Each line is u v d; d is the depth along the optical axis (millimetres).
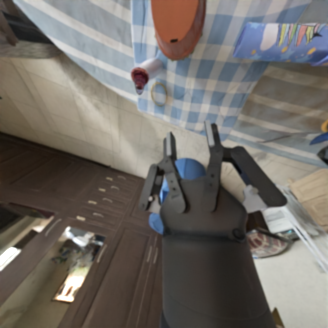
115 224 1534
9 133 2093
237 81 335
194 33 240
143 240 1493
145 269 1327
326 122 363
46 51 1043
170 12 206
